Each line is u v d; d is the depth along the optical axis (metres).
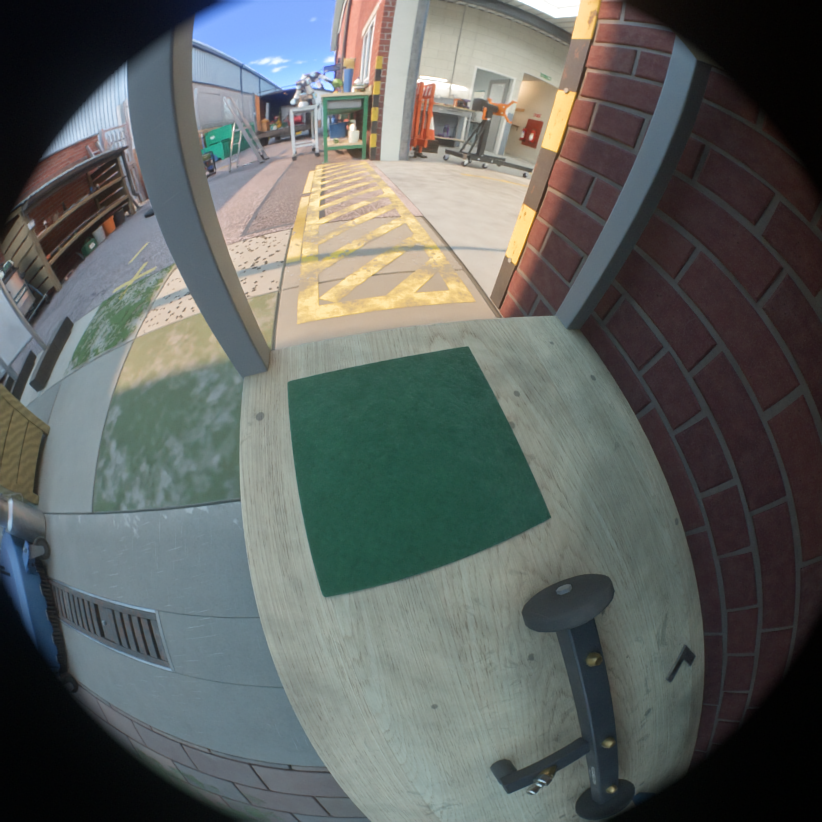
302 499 0.229
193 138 0.075
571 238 0.390
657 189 0.168
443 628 0.184
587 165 0.277
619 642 0.167
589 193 0.309
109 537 0.264
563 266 0.436
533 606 0.169
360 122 2.056
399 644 0.173
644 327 0.307
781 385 0.104
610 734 0.068
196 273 0.159
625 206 0.216
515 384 0.328
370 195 1.189
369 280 0.725
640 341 0.321
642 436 0.312
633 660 0.149
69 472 0.281
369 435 0.270
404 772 0.083
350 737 0.108
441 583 0.206
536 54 1.599
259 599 0.174
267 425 0.263
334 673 0.149
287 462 0.246
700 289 0.196
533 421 0.303
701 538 0.220
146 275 0.735
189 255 0.143
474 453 0.273
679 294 0.233
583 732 0.086
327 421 0.273
